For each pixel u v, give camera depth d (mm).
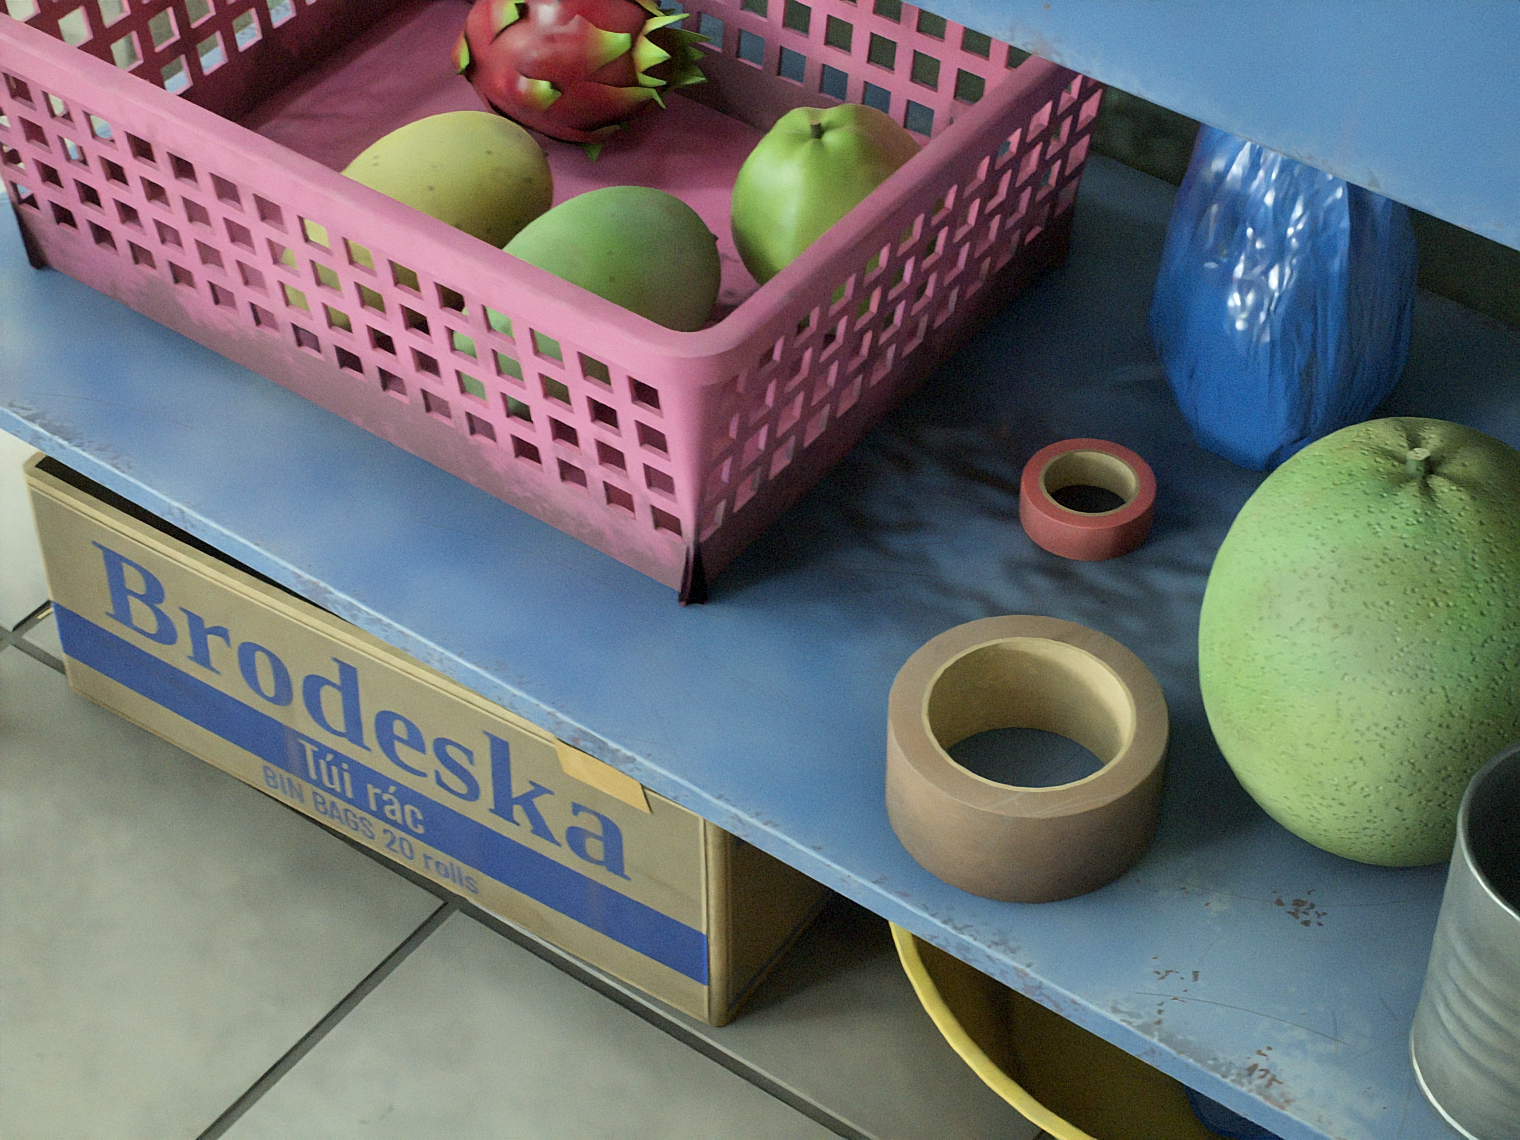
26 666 1645
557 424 1387
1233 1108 1146
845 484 1365
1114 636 1298
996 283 1423
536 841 1462
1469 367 1420
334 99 1559
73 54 1316
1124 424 1393
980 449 1380
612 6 1478
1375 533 1116
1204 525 1346
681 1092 1451
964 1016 1383
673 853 1407
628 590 1319
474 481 1361
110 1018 1481
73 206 1414
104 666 1594
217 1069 1460
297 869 1547
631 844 1420
